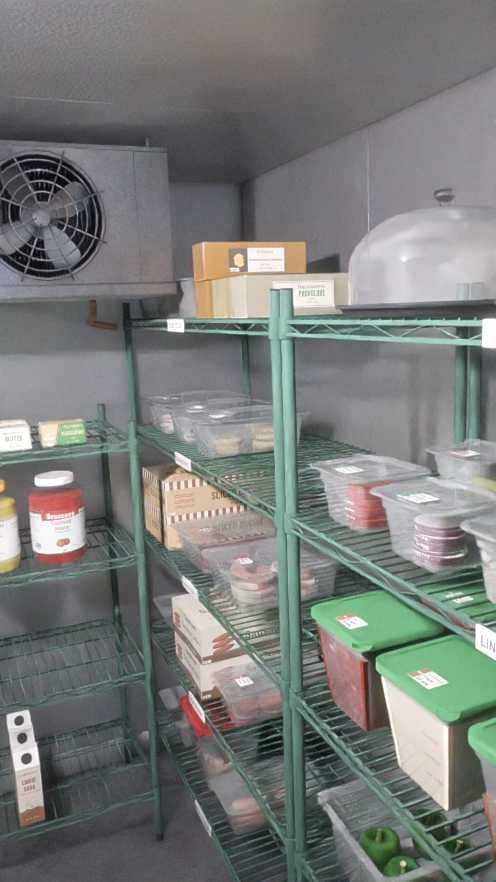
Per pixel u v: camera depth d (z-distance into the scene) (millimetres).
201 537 2195
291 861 1531
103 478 2481
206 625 2057
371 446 1929
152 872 2161
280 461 1368
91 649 2596
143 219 1808
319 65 1319
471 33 1190
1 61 1233
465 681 1072
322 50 1241
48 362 2380
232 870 1947
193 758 2702
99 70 1298
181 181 2450
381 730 2041
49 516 2014
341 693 1326
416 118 1607
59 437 1978
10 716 2300
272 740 2794
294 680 1408
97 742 2663
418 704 1068
